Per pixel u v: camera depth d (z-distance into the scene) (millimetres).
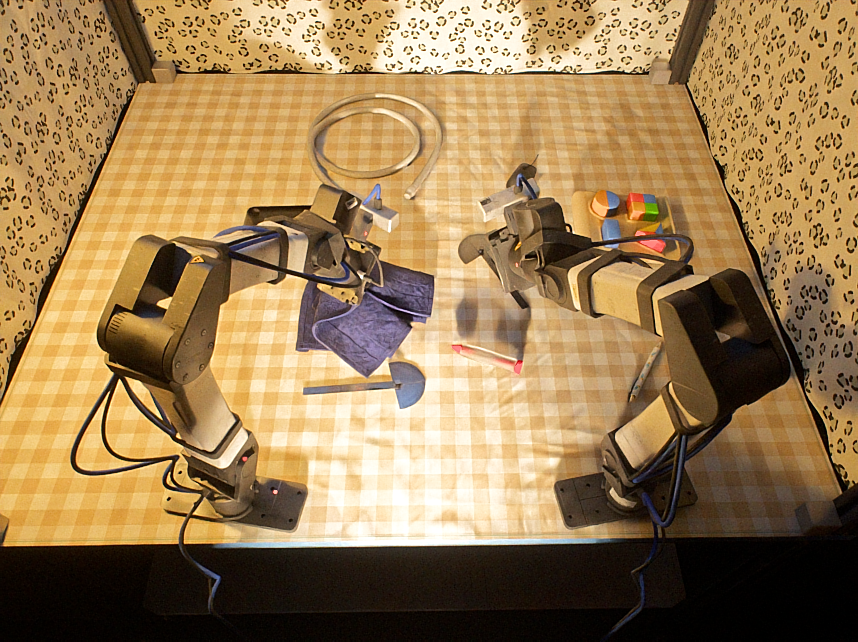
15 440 988
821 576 1770
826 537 926
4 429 998
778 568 1095
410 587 1519
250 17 1440
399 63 1526
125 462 969
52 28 1179
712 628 1690
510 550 1571
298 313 1133
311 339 1093
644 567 864
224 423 782
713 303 646
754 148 1221
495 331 1117
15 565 1016
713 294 641
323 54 1504
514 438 1000
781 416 1029
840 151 975
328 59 1514
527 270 900
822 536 922
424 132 1423
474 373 1067
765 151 1194
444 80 1535
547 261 850
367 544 919
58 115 1204
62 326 1111
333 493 946
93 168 1329
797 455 990
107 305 626
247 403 1029
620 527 923
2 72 1047
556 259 854
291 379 1056
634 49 1515
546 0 1422
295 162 1361
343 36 1475
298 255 792
